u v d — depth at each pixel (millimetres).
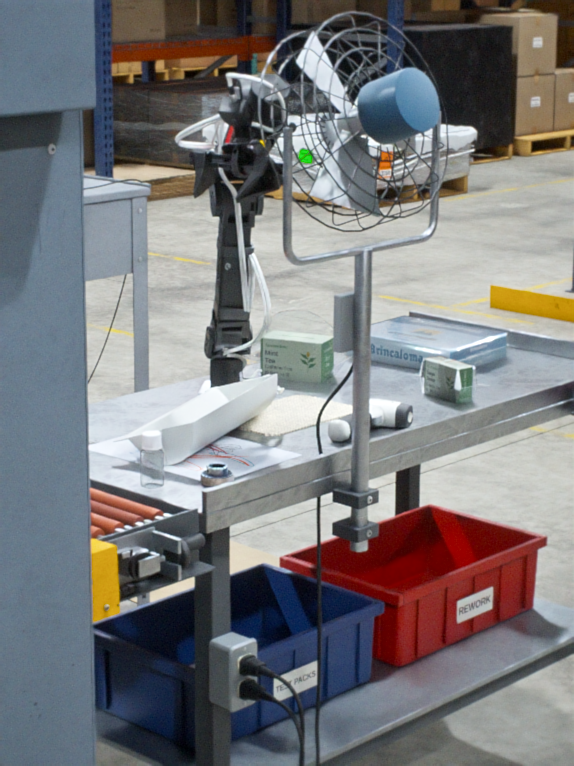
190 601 3317
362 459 2833
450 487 5390
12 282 1727
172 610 3286
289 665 3110
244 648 2732
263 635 3469
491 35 12423
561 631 3527
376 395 3338
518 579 3580
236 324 3265
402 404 3119
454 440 3079
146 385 4189
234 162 2854
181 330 7425
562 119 13421
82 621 1870
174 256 9051
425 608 3369
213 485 2790
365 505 2844
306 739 3057
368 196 2704
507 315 7741
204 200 10857
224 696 2743
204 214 10342
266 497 2755
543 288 8314
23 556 1796
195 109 11337
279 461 2926
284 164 2607
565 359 3620
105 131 10132
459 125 12284
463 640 3481
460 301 8020
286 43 12565
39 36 1644
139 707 3085
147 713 3073
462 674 3324
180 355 7000
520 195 11125
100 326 7490
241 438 3057
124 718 3120
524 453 5738
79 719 1891
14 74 1631
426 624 3382
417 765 3615
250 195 2821
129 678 3088
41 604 1825
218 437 2993
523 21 12869
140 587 2557
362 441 2826
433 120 2661
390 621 3337
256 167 2820
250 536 4953
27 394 1765
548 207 10666
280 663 3091
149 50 12097
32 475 1787
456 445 3085
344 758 3048
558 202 10858
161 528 2595
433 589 3365
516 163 12591
